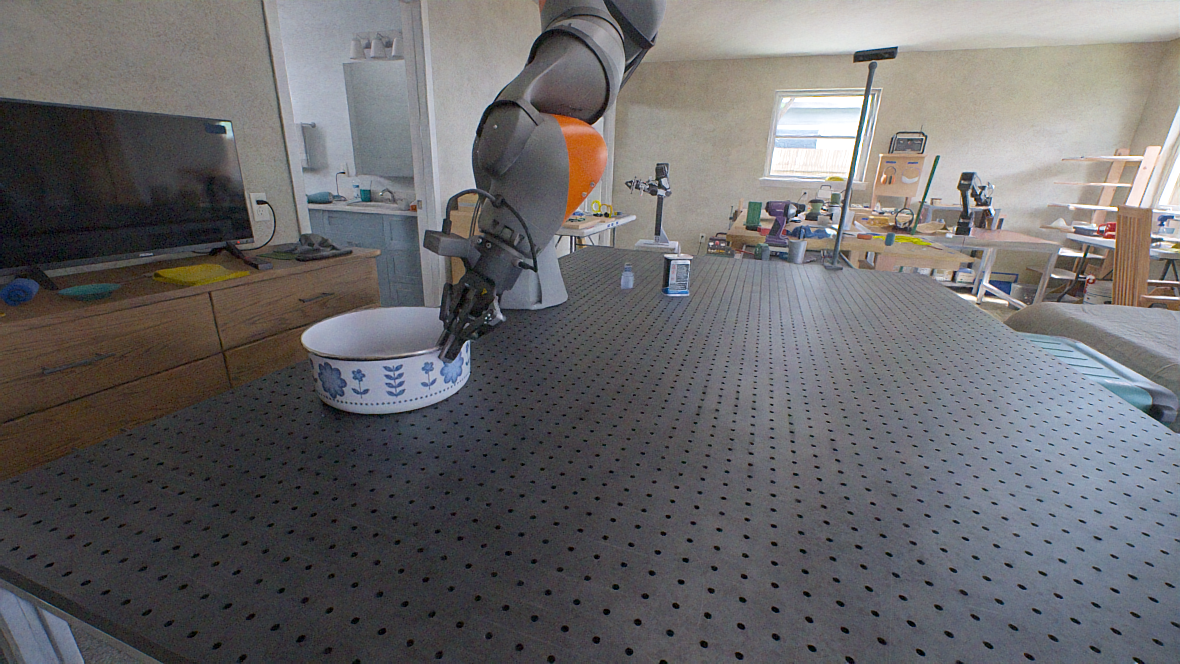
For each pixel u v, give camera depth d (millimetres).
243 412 653
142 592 380
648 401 720
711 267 1746
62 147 1322
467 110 3274
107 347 1227
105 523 450
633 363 859
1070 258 5113
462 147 3278
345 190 4009
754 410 703
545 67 640
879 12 3894
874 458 592
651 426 650
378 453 571
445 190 3168
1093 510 510
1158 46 4445
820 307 1262
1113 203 4813
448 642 348
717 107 5828
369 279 2032
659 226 4797
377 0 3443
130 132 1457
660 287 1424
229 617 362
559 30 672
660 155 6215
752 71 5595
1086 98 4710
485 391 735
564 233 3578
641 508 492
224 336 1499
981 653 352
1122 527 486
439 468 546
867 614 381
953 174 5241
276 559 415
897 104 5227
